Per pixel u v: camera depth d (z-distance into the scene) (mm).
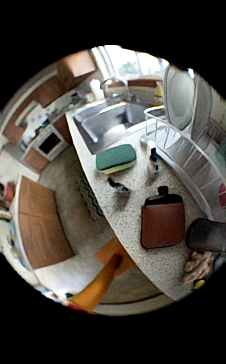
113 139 280
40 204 874
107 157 213
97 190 219
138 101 394
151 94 322
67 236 1054
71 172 1554
